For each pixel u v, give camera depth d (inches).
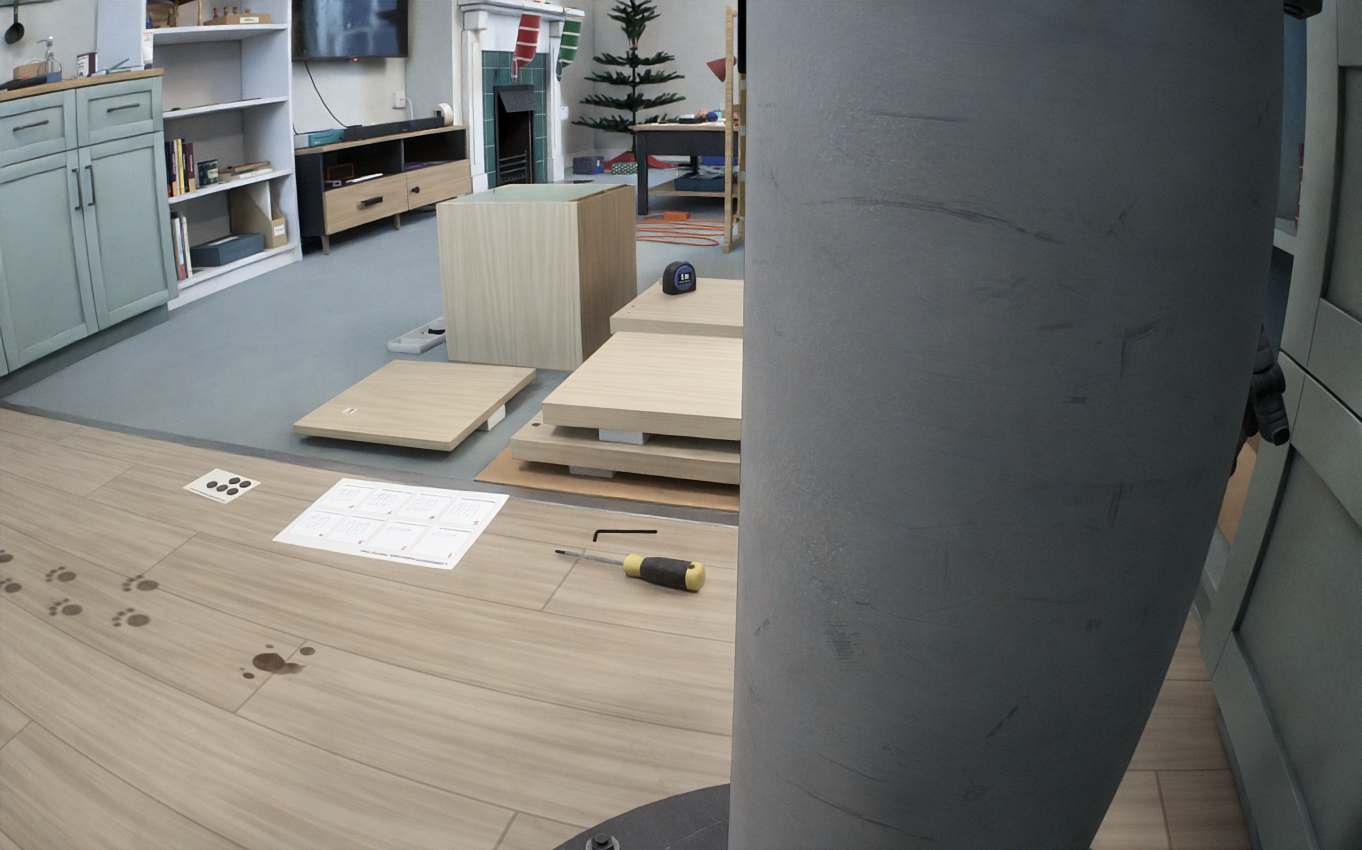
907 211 6.35
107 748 25.76
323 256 122.33
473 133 163.97
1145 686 8.02
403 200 138.75
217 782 25.48
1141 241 5.77
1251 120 5.58
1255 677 21.89
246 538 42.59
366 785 26.66
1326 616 18.03
